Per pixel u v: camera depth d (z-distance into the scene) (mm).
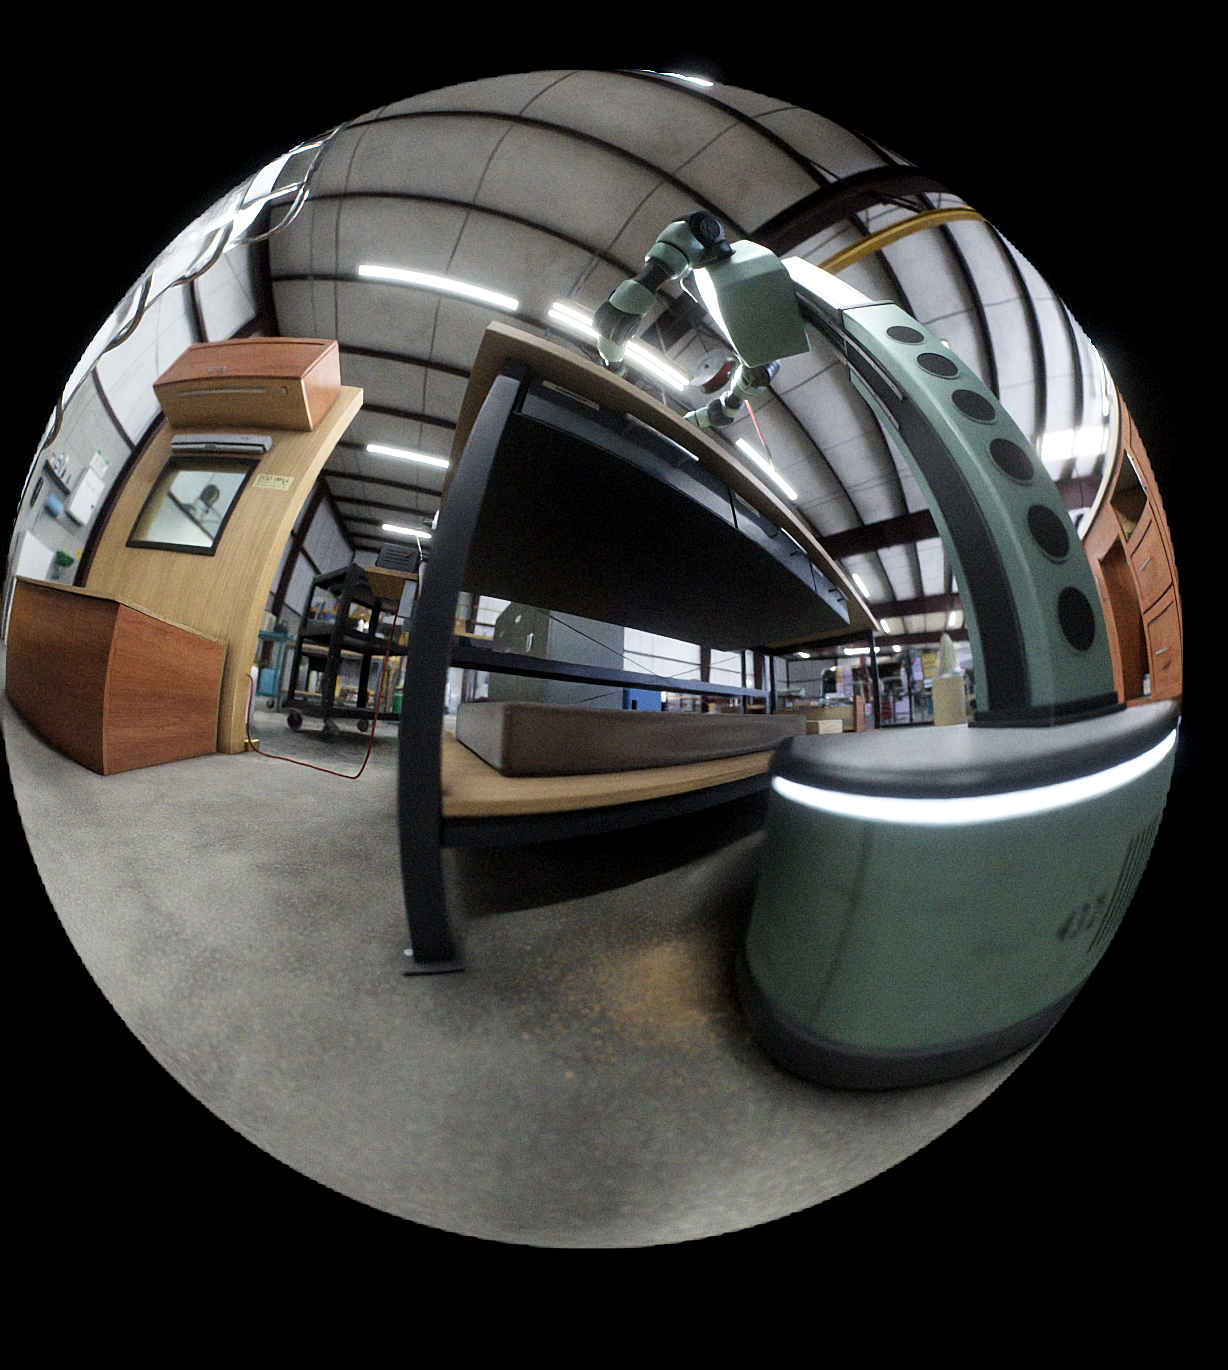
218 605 601
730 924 284
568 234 1427
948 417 124
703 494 541
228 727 590
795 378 3027
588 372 375
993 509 113
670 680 1618
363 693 2038
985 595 158
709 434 4869
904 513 5016
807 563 833
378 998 125
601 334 459
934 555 5953
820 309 241
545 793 300
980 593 167
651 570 817
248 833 276
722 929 276
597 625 3176
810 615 1018
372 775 882
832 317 226
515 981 193
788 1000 88
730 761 557
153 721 265
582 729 420
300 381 549
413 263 1478
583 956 242
